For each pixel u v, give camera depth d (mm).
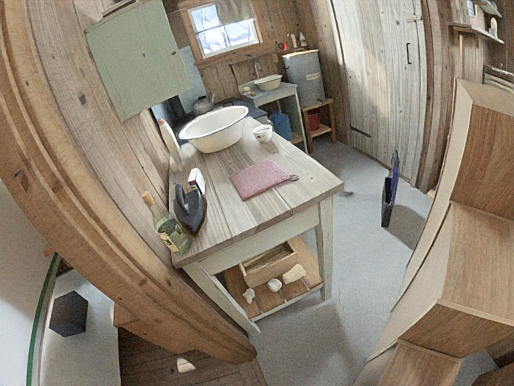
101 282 342
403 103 1246
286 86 1812
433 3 572
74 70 321
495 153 260
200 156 993
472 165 322
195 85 1841
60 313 885
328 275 900
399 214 1341
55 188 228
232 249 607
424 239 718
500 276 211
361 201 1557
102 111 458
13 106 142
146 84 546
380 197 1524
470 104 285
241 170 768
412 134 1294
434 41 738
